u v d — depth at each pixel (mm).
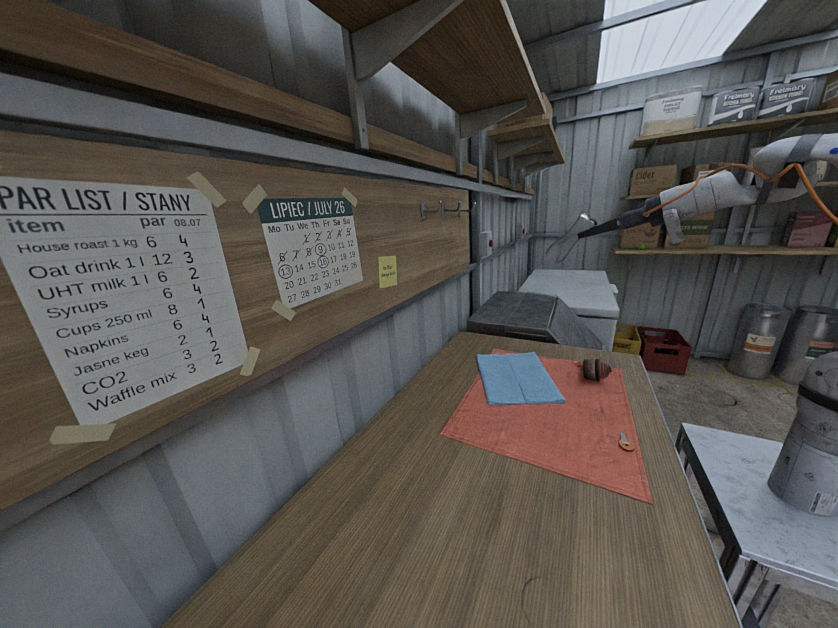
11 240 227
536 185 2790
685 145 2212
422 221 826
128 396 300
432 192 863
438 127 984
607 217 2609
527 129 1245
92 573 330
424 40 574
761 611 810
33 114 227
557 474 524
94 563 331
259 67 443
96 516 336
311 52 521
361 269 612
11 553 277
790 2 1468
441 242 954
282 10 481
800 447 531
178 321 334
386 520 463
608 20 1551
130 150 284
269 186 416
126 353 296
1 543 271
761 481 605
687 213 578
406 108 820
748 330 2175
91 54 273
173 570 418
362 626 341
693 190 563
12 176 225
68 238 254
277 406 548
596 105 2405
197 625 350
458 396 773
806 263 2104
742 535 510
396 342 879
